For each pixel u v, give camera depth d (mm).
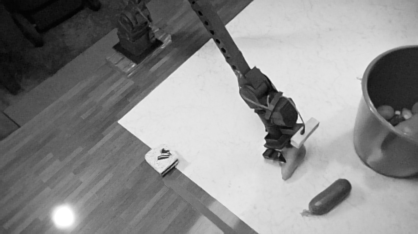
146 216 1005
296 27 1386
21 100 2340
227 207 1003
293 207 993
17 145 1163
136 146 1133
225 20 1436
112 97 1250
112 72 1315
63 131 1182
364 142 962
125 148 1132
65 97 1262
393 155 892
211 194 1027
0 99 2297
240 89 946
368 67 902
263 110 972
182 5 1502
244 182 1042
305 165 1061
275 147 986
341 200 972
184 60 1328
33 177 1096
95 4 2694
